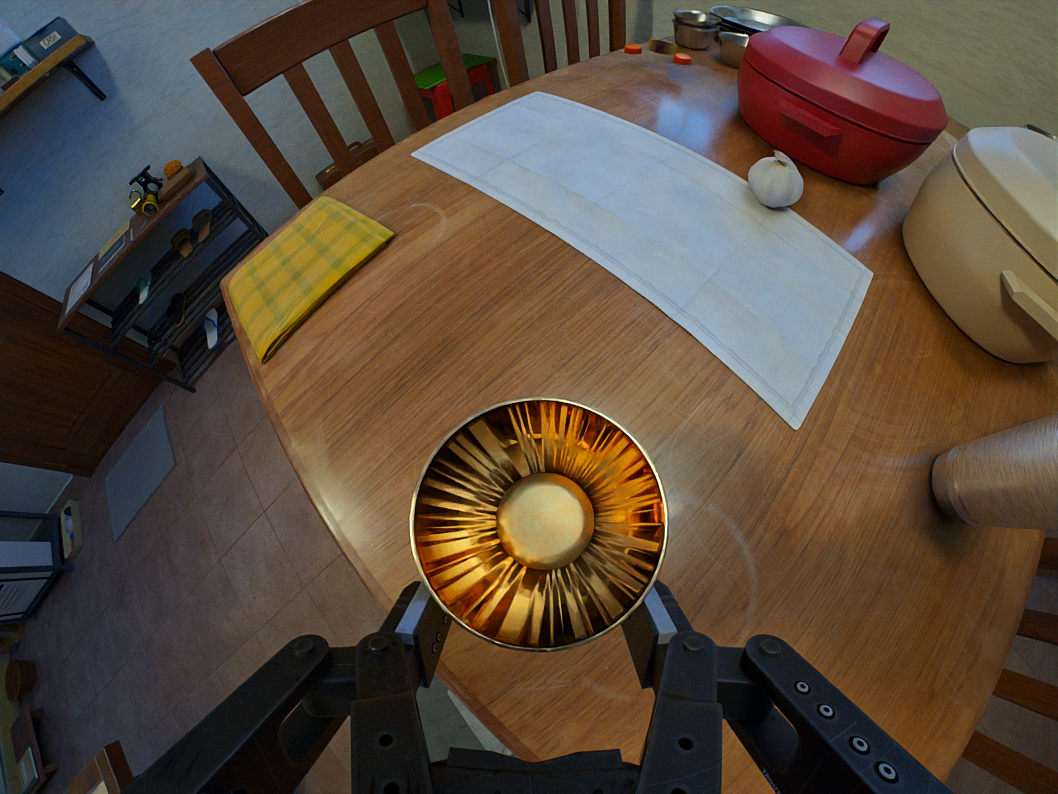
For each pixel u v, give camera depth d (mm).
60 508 1037
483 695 146
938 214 159
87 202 628
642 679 73
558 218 248
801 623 136
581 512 173
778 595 144
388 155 320
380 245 256
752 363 191
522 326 218
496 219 256
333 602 849
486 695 146
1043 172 91
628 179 258
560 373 204
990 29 198
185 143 758
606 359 204
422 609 85
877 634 123
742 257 219
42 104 401
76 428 978
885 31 162
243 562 911
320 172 1202
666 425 186
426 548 98
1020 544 115
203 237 877
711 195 246
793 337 193
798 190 203
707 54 381
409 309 234
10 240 503
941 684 102
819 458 166
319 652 62
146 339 1076
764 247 220
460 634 160
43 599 910
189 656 797
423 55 1101
